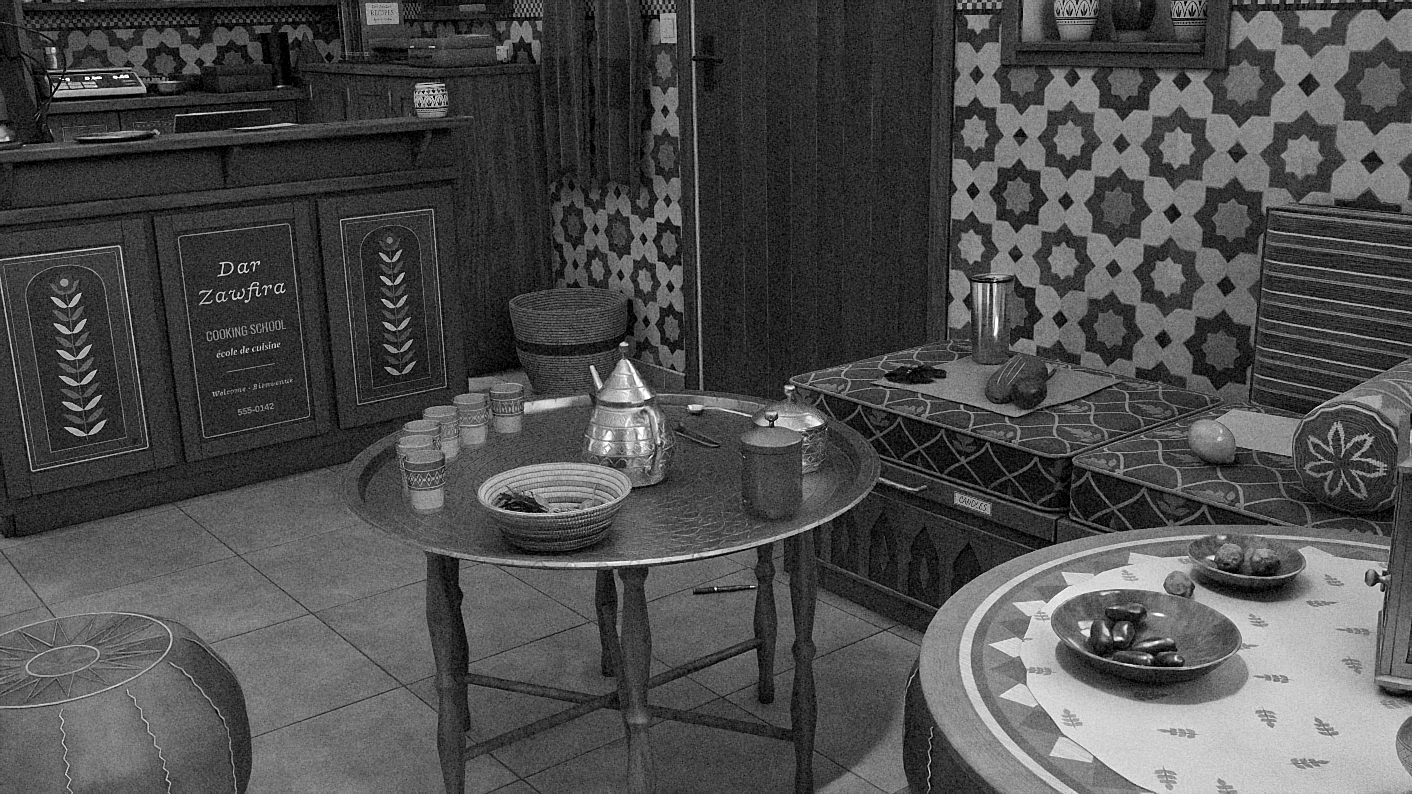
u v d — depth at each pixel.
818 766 2.159
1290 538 1.581
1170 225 2.759
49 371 3.148
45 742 1.736
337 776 2.163
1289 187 2.548
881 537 2.645
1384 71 2.374
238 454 3.485
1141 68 2.744
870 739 2.236
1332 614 1.382
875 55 3.309
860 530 2.683
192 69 5.173
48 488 3.194
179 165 3.245
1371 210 2.407
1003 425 2.418
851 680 2.432
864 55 3.337
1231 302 2.686
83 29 4.910
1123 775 1.105
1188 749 1.141
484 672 2.493
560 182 4.506
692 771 2.154
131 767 1.766
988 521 2.420
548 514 1.710
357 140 3.508
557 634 2.638
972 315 2.793
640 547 1.776
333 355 3.571
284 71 5.176
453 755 1.958
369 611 2.758
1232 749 1.139
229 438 3.442
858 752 2.198
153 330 3.270
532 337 4.089
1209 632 1.299
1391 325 2.330
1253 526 1.620
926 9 3.157
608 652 2.453
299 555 3.054
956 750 1.159
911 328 3.386
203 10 5.089
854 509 2.685
